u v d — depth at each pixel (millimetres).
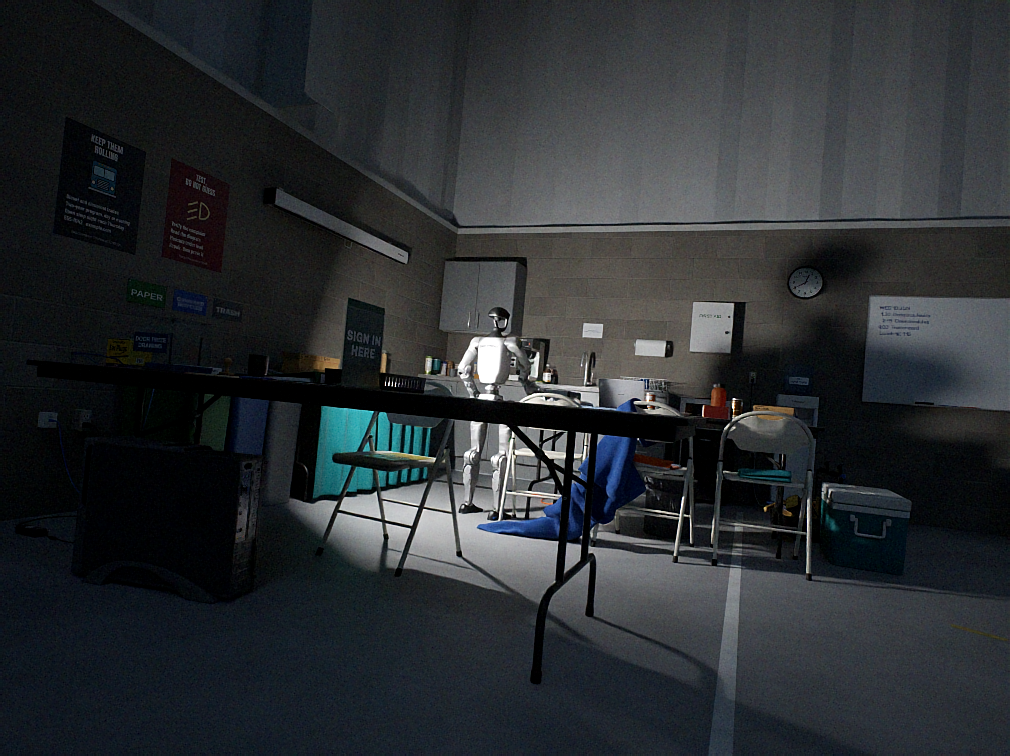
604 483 3434
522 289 6561
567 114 6761
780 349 5739
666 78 6406
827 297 5627
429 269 6443
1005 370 5121
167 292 3599
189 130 3660
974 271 5246
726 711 1627
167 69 3500
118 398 3365
